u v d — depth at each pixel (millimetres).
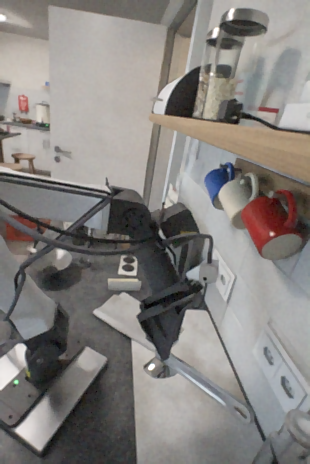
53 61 1889
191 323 726
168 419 486
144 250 411
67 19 1778
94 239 286
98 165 2193
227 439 470
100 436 447
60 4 2700
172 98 738
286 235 399
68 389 495
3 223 2939
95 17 1764
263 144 218
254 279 569
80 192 321
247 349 571
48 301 456
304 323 418
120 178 2230
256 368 533
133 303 766
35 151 4775
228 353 654
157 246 414
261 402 507
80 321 675
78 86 1948
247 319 582
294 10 528
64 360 538
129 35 1796
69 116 2042
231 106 355
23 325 420
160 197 2340
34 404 461
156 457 429
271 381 472
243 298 607
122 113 2010
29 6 2924
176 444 450
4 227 2857
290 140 185
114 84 1929
